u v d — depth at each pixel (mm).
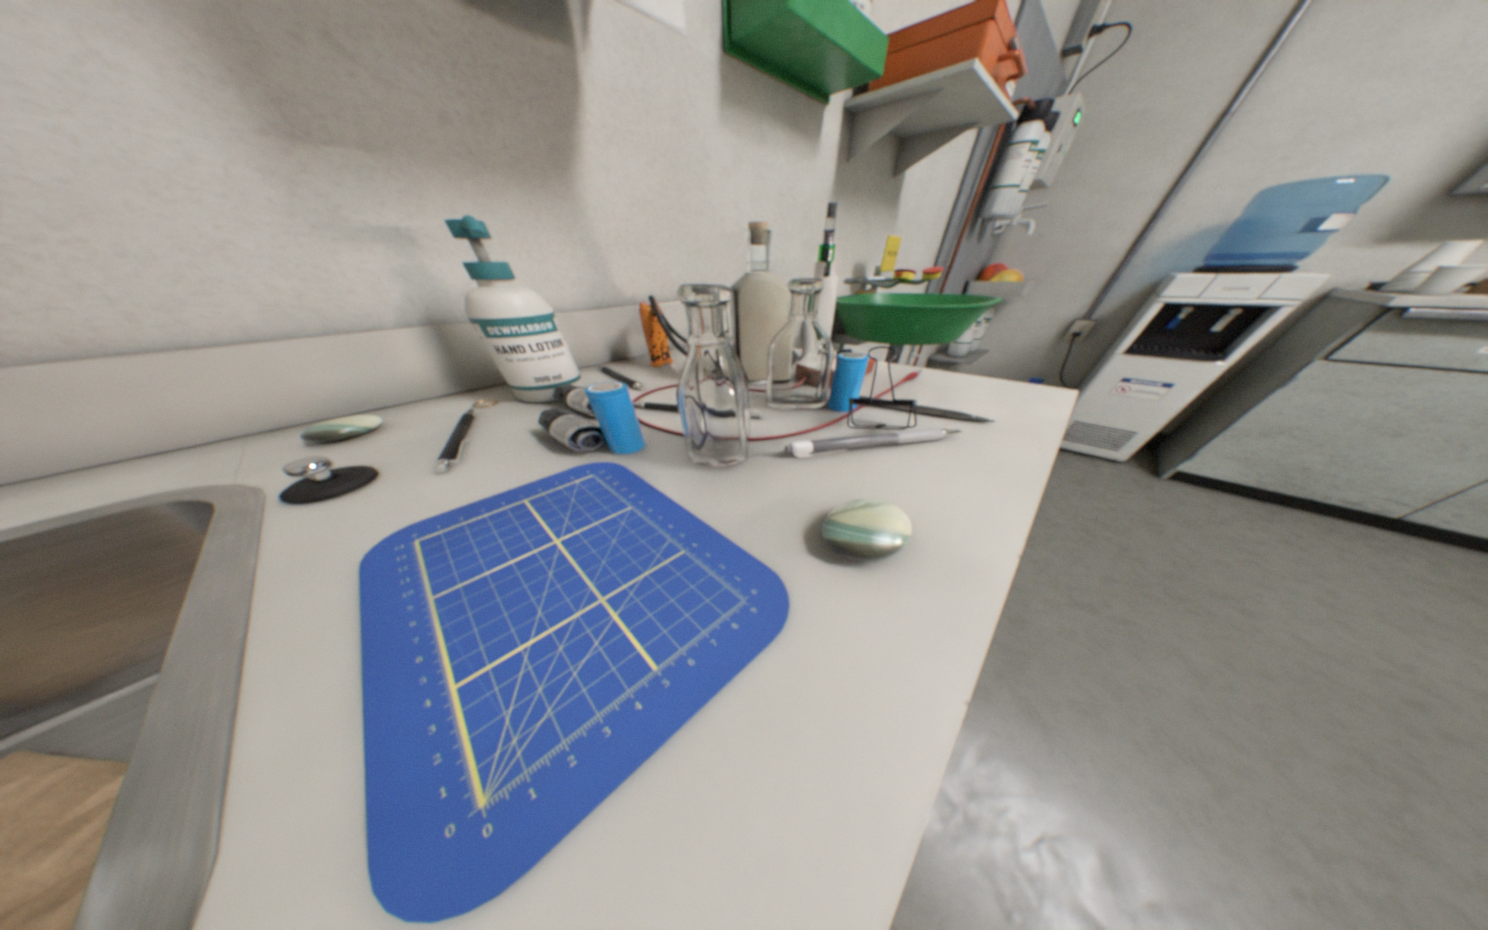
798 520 178
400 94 265
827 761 91
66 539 187
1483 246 970
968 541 162
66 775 182
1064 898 495
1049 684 744
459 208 317
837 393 295
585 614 130
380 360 319
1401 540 1095
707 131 439
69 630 199
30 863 154
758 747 94
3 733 198
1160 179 1238
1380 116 960
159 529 207
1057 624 866
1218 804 577
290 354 280
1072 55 1097
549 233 374
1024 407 308
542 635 122
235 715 103
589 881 74
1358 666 764
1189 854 529
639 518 179
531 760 91
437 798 85
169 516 206
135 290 229
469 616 130
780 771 90
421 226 305
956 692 105
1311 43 962
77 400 227
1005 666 779
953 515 179
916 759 91
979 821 564
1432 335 888
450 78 278
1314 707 697
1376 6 891
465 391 380
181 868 76
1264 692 723
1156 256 1341
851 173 668
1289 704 702
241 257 251
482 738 96
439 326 337
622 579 144
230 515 189
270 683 112
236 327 263
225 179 232
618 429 228
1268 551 1065
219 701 106
